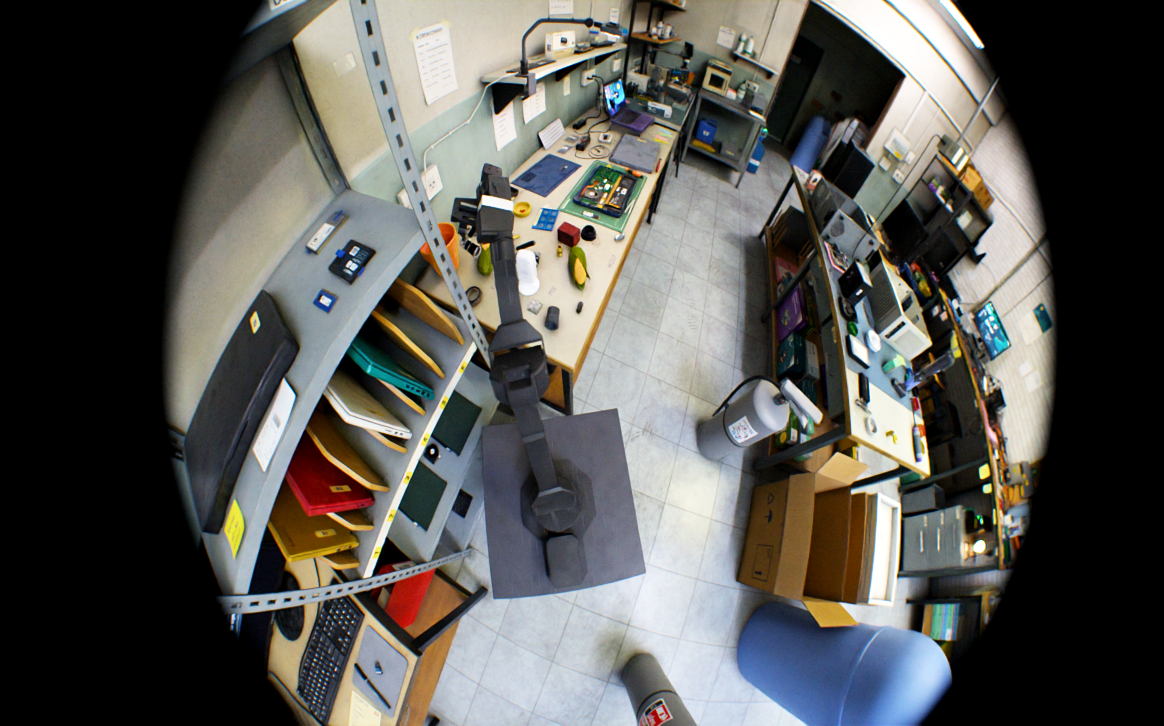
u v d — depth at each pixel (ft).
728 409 3.888
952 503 3.422
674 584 3.615
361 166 1.537
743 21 6.000
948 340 5.085
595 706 2.518
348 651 0.920
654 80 6.772
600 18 4.019
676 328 5.930
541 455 1.512
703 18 6.493
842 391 2.878
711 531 4.068
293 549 0.721
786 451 3.789
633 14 4.816
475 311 2.622
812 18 7.933
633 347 5.571
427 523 2.366
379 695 0.829
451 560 2.794
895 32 3.188
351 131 1.299
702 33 6.935
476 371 3.309
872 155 6.738
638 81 6.361
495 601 3.164
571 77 4.227
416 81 1.658
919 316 3.087
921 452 2.233
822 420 4.554
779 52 6.221
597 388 5.071
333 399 1.132
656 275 6.584
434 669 2.035
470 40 1.946
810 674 1.621
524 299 2.762
